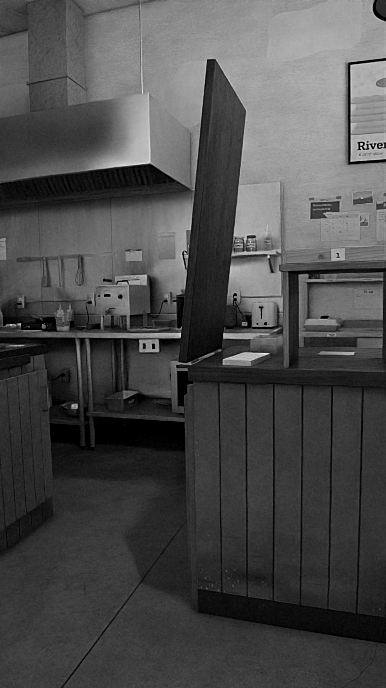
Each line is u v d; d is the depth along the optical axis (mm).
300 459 1585
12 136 3410
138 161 3139
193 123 3868
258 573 1667
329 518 1575
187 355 1630
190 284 1602
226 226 1888
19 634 1647
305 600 1625
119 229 4145
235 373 1573
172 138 3500
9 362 2218
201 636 1632
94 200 4191
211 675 1453
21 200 4314
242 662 1504
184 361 1634
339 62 3492
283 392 1582
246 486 1653
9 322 4564
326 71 3525
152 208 4036
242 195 3799
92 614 1758
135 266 4132
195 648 1574
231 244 2000
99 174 3950
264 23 3625
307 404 1562
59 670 1479
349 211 3572
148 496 2828
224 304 2019
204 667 1487
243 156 3773
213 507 1695
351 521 1553
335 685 1395
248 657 1526
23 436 2274
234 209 1972
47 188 4157
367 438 1514
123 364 4175
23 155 3397
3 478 2139
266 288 3812
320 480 1572
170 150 3464
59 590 1910
